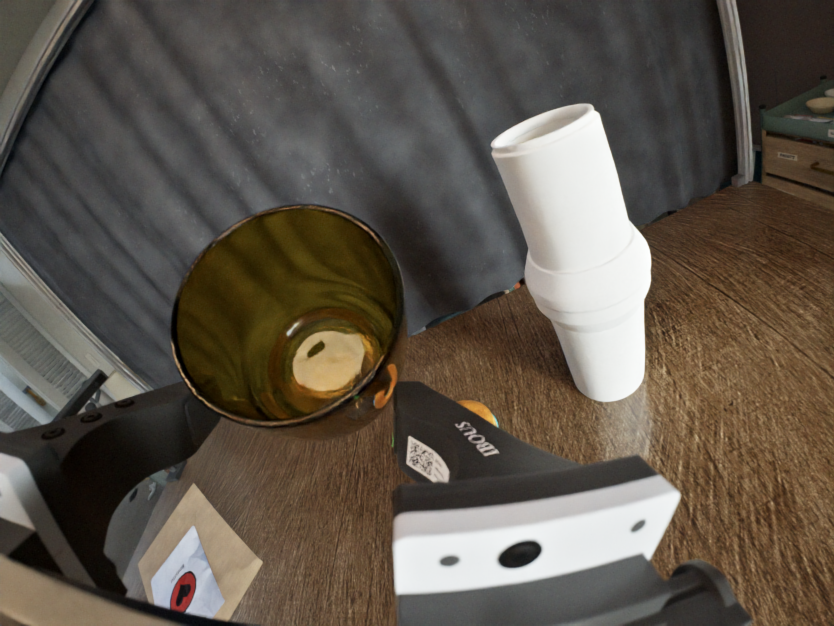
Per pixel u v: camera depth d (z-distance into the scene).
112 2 0.294
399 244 0.549
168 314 0.626
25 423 2.097
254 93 0.404
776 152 0.553
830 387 0.182
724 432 0.228
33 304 1.399
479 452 0.066
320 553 0.358
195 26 0.337
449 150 0.458
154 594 0.399
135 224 0.515
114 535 1.999
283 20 0.343
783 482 0.168
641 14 0.318
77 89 0.360
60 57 0.327
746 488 0.185
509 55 0.375
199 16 0.332
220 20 0.341
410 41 0.376
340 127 0.436
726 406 0.242
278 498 0.472
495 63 0.387
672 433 0.260
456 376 0.493
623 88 0.387
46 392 1.425
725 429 0.229
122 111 0.395
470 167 0.480
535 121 0.242
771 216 0.347
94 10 0.297
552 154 0.188
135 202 0.478
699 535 0.185
